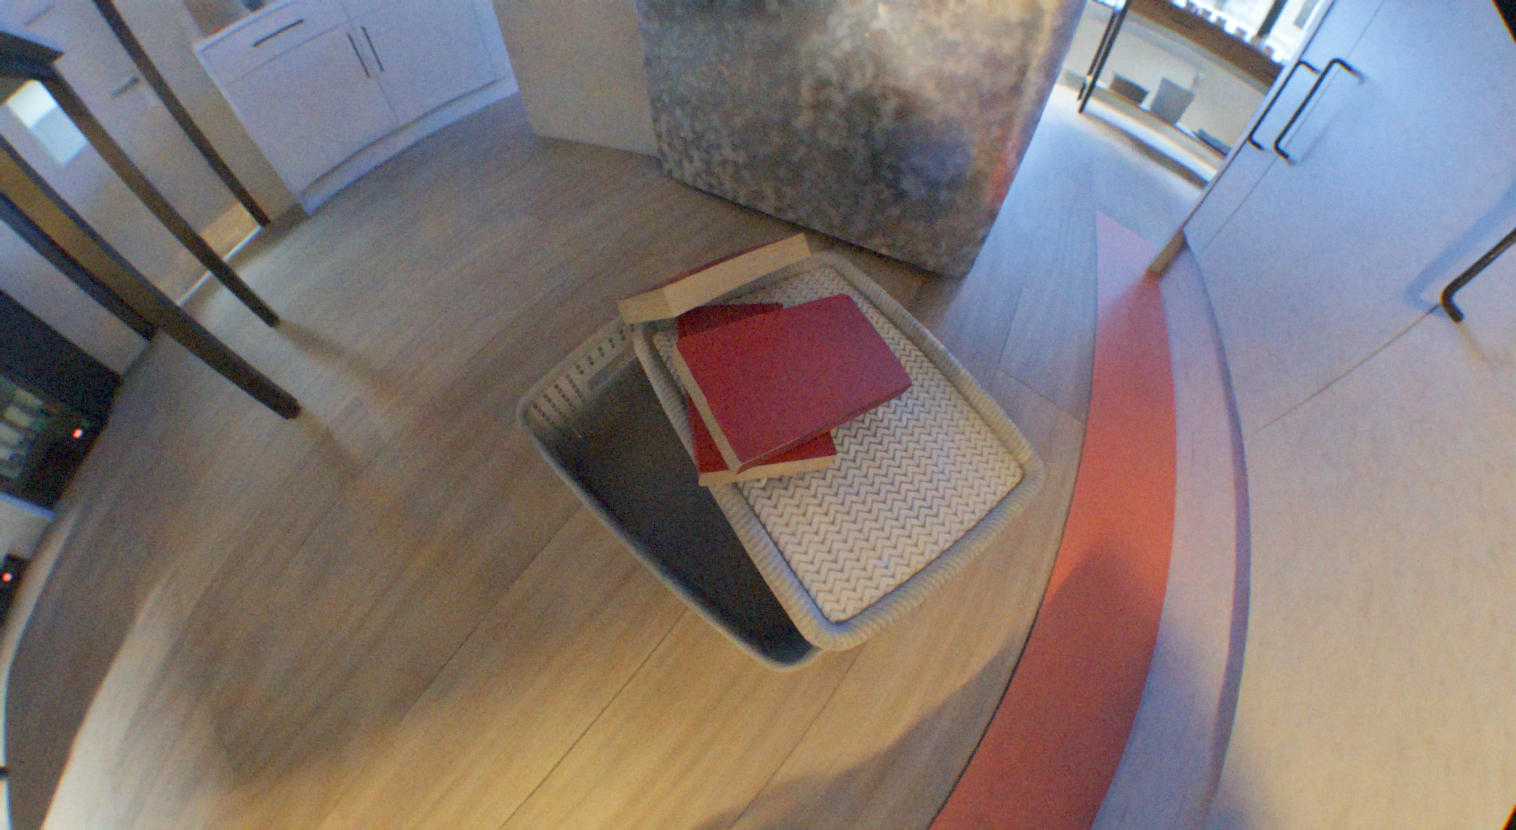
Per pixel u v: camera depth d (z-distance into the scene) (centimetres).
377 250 82.3
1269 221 32.0
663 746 33.0
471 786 28.7
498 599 40.3
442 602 39.5
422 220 87.8
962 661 36.5
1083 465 48.0
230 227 105.5
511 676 35.8
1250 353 34.0
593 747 32.6
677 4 44.1
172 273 85.3
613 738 33.2
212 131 70.7
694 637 39.0
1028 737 31.1
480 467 49.0
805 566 29.0
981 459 33.1
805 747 33.0
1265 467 26.4
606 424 50.7
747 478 30.9
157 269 76.9
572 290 66.3
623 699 35.4
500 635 38.1
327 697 30.8
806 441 30.8
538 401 39.1
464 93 139.9
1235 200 42.0
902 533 30.1
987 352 58.5
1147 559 40.0
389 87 108.5
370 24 82.7
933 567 27.9
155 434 52.0
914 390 37.1
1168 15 91.0
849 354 32.4
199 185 80.4
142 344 77.9
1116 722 30.0
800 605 26.3
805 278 45.0
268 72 62.3
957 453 33.5
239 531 41.0
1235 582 26.3
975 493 31.6
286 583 37.9
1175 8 84.5
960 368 36.7
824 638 25.1
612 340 43.5
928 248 59.4
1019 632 37.5
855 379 31.4
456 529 44.4
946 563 27.6
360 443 50.8
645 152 95.5
